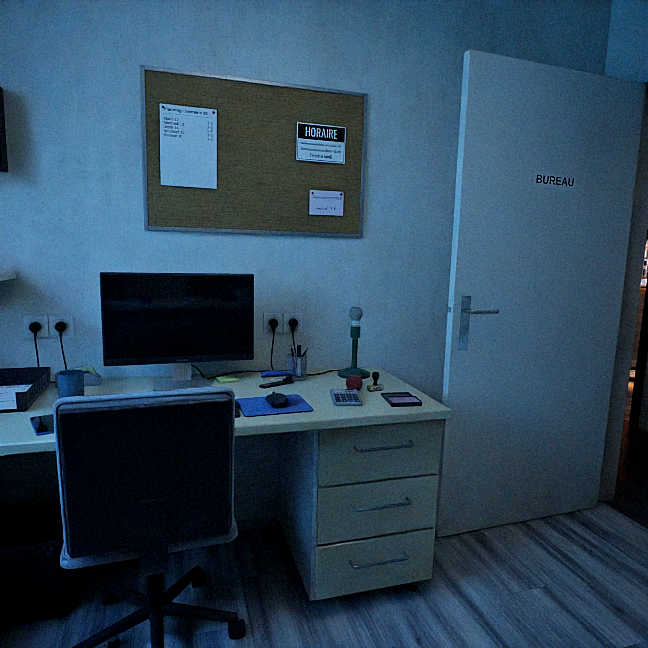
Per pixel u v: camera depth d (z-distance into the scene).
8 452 1.272
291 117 1.984
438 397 2.404
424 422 1.676
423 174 2.201
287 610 1.726
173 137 1.861
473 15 2.155
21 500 1.888
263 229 2.020
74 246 1.834
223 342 1.864
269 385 1.862
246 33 1.895
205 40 1.857
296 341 2.147
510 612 1.744
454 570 1.971
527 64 1.967
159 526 1.257
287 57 1.954
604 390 2.381
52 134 1.758
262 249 2.042
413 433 1.670
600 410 2.393
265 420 1.501
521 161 2.027
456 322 2.043
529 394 2.231
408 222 2.216
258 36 1.910
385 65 2.075
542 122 2.032
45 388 1.750
